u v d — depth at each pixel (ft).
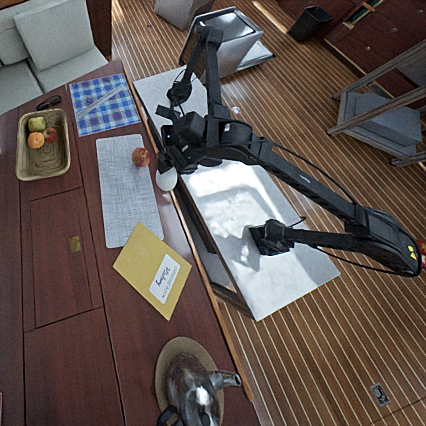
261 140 1.521
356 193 4.944
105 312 2.346
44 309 2.319
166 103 4.325
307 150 5.511
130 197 2.899
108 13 6.016
